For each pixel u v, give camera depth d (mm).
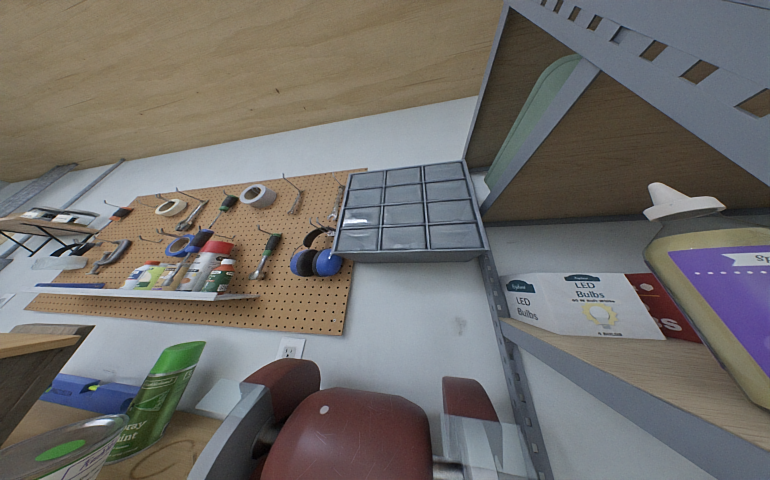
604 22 109
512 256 398
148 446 286
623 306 225
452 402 179
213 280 421
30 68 689
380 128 782
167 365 322
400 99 783
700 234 111
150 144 1065
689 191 288
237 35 587
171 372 321
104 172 1118
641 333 210
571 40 133
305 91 756
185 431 320
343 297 407
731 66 67
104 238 737
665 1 83
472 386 204
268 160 836
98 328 530
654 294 229
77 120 911
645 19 90
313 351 381
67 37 598
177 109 845
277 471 160
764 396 85
